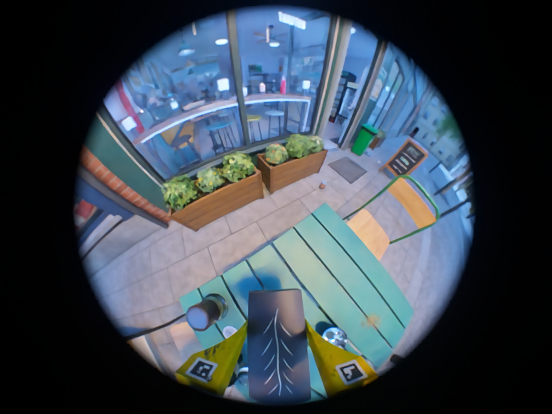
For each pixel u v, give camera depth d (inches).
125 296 17.08
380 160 77.58
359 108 47.24
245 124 31.40
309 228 12.16
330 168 62.73
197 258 33.61
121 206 19.24
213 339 5.49
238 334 2.67
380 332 4.79
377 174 63.71
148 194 26.33
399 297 6.48
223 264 33.32
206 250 35.56
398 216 43.67
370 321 6.02
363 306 7.02
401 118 104.43
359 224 23.18
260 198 48.90
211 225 41.20
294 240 11.40
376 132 52.84
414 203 13.67
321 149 45.35
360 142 67.74
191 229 36.42
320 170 61.03
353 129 61.80
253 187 39.50
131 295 18.73
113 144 9.57
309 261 10.16
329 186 53.90
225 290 8.44
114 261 23.83
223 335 6.05
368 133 57.88
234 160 28.78
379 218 43.27
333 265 9.81
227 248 36.51
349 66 64.94
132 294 19.19
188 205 28.36
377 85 32.57
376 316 6.04
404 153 44.24
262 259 10.29
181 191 24.88
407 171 45.40
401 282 25.26
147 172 22.26
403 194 15.64
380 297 7.15
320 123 45.87
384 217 43.53
